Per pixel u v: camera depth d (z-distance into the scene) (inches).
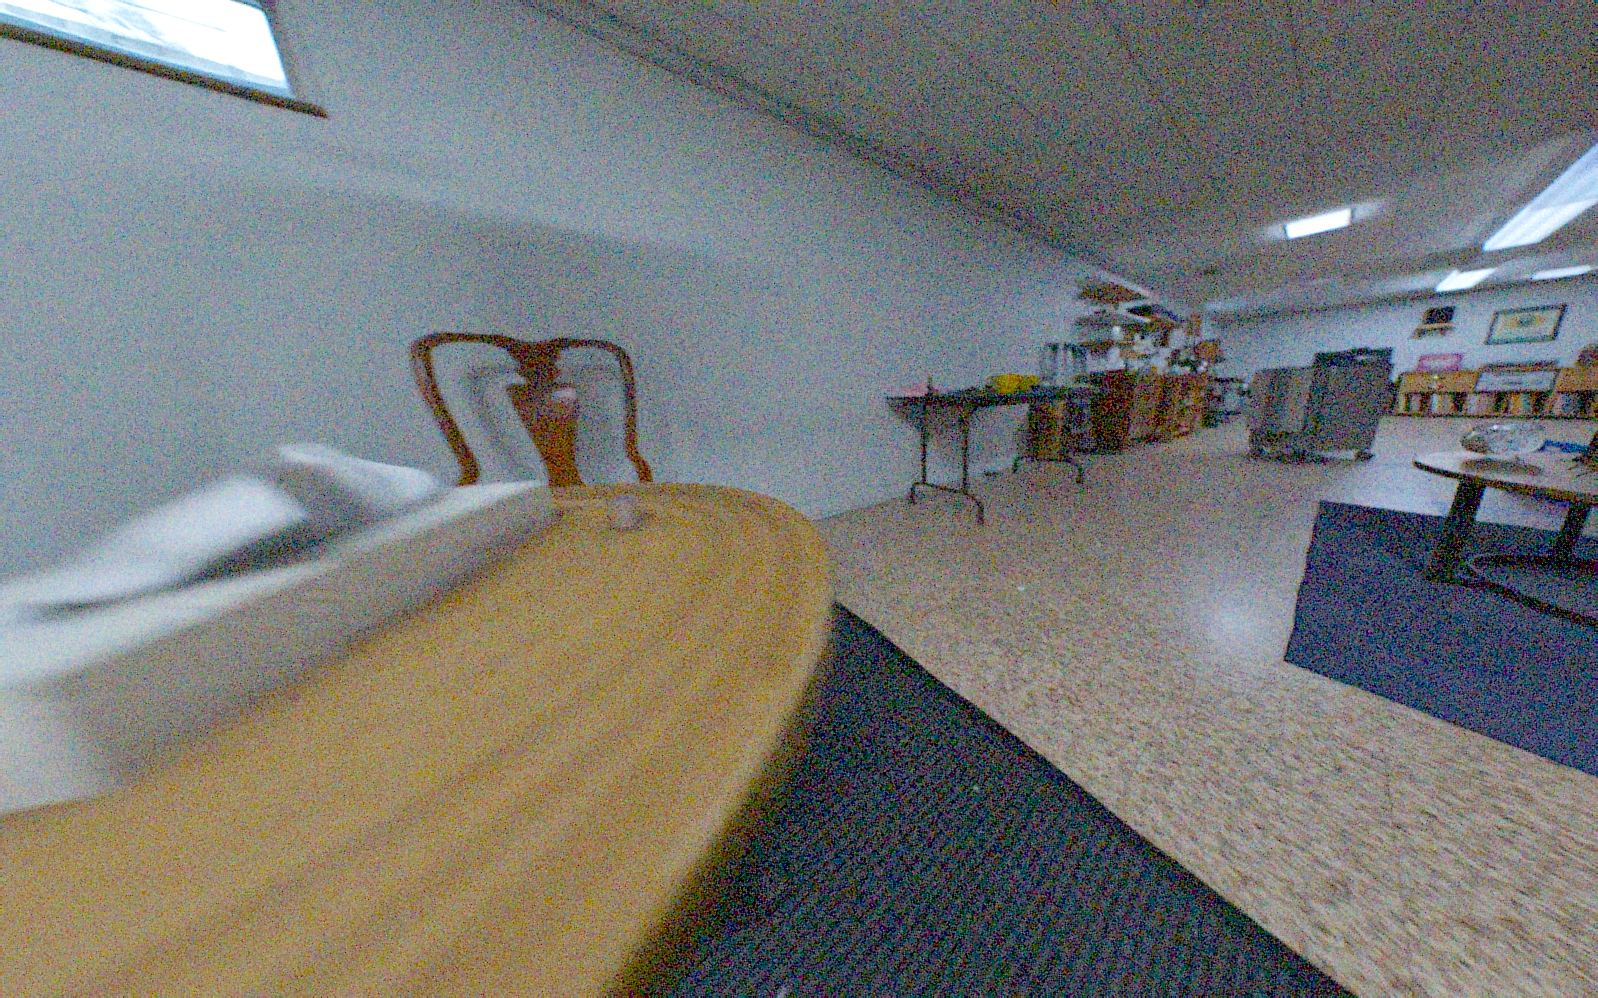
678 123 45.51
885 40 42.86
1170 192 79.44
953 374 85.24
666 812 3.62
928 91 50.40
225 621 4.99
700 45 42.73
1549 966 14.03
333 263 31.80
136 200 26.37
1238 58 46.83
